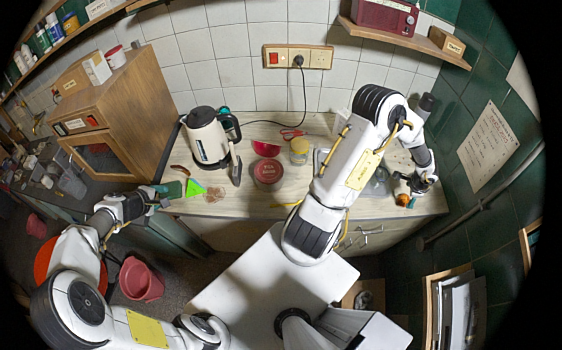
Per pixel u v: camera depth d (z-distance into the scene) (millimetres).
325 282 458
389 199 727
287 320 351
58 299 92
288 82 876
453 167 655
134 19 584
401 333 180
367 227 813
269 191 769
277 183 739
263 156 868
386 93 285
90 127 551
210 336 301
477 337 234
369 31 488
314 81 859
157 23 623
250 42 723
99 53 478
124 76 582
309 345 133
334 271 471
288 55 732
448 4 390
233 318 420
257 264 495
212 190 795
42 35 400
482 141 462
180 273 1399
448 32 469
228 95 953
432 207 685
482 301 300
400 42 479
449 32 491
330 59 724
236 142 835
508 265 265
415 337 653
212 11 607
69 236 173
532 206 209
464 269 459
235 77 867
